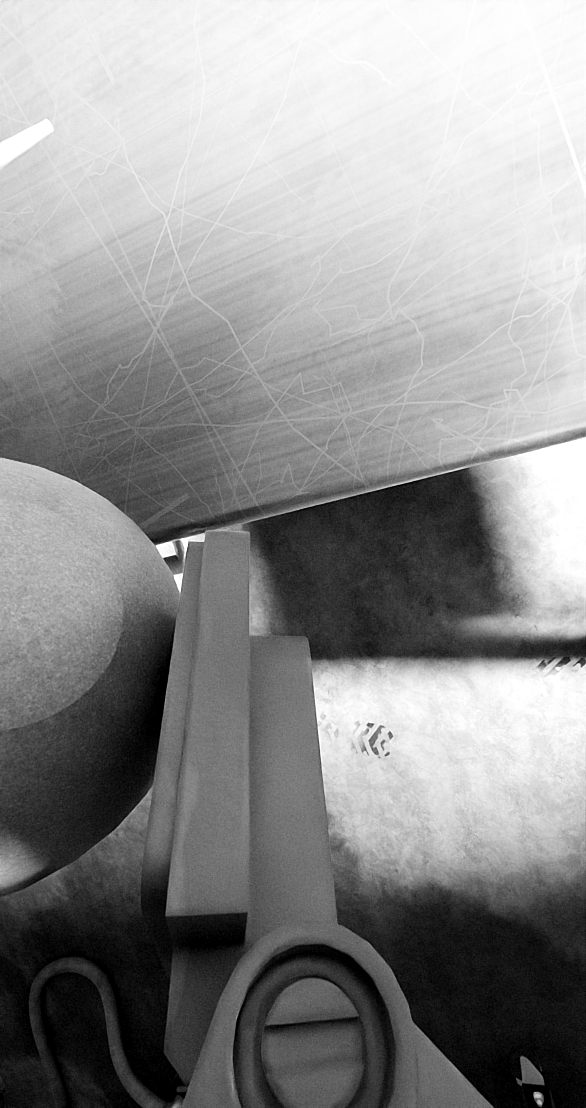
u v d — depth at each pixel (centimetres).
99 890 151.6
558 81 9.4
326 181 10.9
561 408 10.6
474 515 97.2
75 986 165.6
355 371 11.6
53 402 14.0
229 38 10.8
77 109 12.0
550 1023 118.5
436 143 10.2
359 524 103.9
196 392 12.8
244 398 12.5
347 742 116.3
